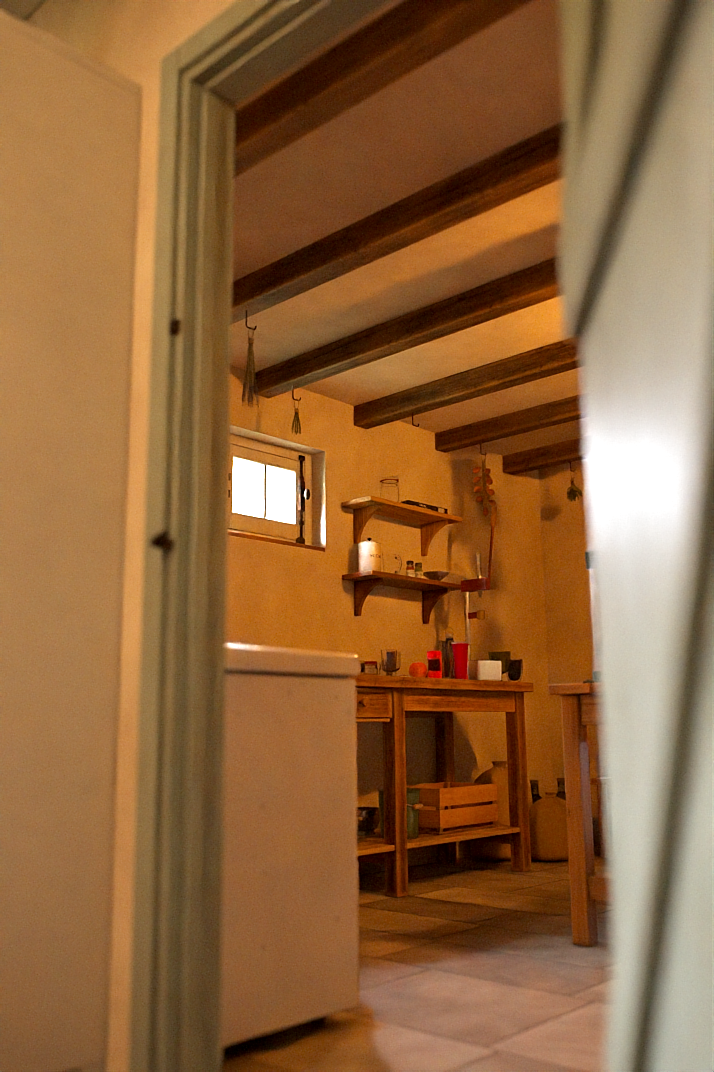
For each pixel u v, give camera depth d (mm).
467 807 4474
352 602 4755
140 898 1678
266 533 4530
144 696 1749
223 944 1983
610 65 804
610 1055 957
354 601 4755
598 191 884
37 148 1861
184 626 1757
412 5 2165
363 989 2534
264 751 2135
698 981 684
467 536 5526
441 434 5394
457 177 2874
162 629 1748
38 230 1837
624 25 740
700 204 547
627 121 748
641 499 842
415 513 4949
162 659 1739
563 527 5998
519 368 4278
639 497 851
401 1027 2202
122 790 1781
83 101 1955
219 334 1918
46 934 1654
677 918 746
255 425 4449
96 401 1880
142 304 1958
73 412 1839
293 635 4438
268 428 4506
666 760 691
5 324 1760
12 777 1650
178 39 2004
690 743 685
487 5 2063
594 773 5631
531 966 2750
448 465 5488
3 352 1749
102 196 1957
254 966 2032
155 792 1691
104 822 1765
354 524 4825
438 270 3504
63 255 1871
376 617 4867
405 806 4019
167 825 1676
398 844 3956
